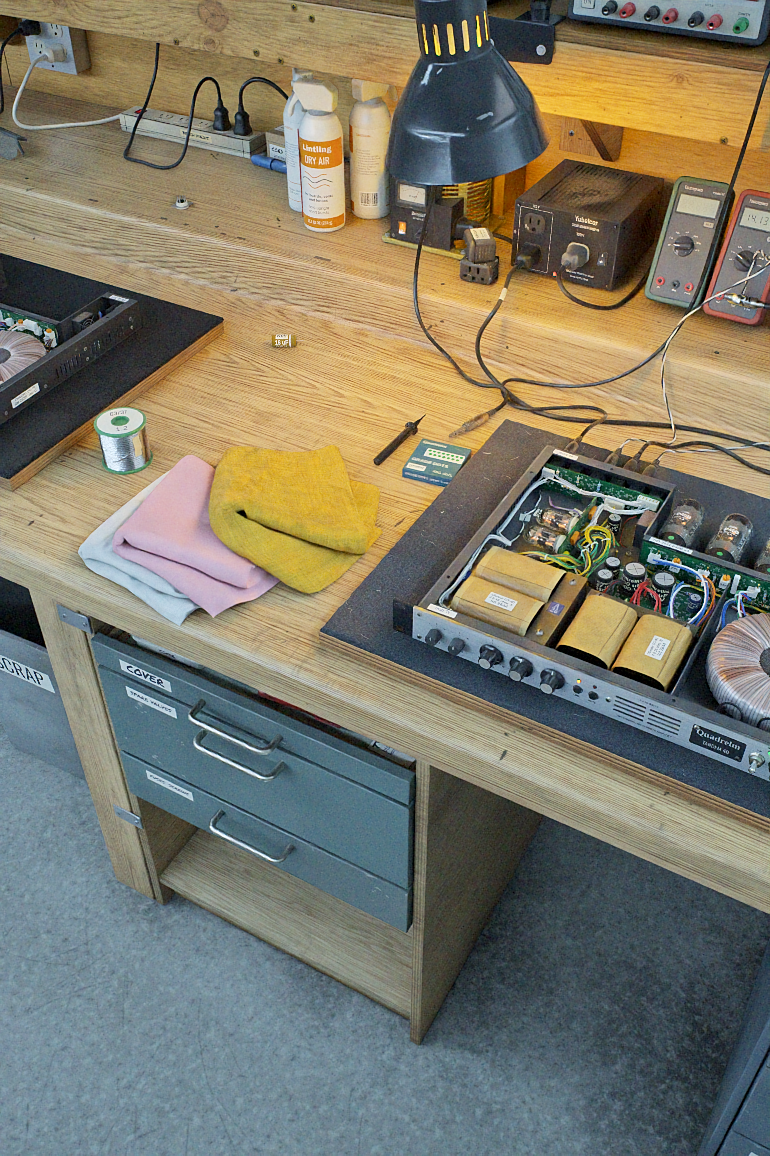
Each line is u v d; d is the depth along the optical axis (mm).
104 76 2123
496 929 1907
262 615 1201
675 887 1966
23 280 1737
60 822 2081
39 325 1560
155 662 1446
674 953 1871
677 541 1190
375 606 1171
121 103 2142
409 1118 1672
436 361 1595
